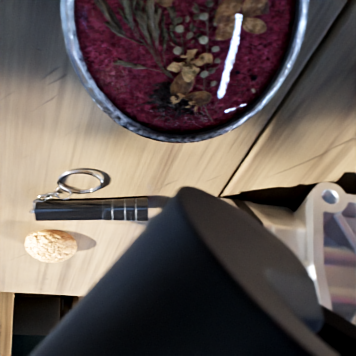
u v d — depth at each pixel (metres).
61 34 0.316
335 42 0.322
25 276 0.584
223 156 0.412
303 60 0.334
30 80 0.346
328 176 0.434
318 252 0.395
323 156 0.412
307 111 0.371
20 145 0.400
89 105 0.365
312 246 0.397
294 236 0.408
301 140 0.397
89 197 0.458
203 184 0.443
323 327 0.077
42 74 0.342
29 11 0.303
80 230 0.503
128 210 0.449
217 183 0.442
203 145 0.401
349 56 0.331
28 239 0.505
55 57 0.330
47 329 2.464
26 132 0.388
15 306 2.240
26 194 0.453
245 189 0.449
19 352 2.675
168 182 0.440
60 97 0.359
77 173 0.422
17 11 0.303
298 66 0.338
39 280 0.592
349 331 0.075
